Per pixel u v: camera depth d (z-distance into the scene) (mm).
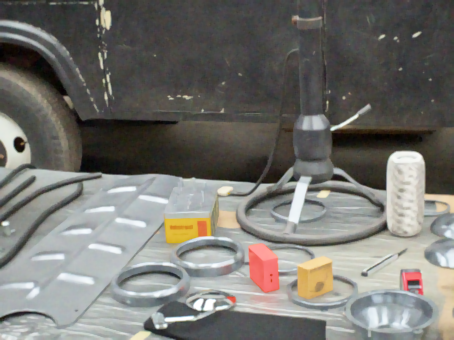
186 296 2016
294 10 3871
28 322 1943
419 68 3812
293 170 2360
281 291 2013
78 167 4641
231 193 2577
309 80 2266
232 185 2662
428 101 3856
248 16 3934
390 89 3879
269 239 2260
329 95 3962
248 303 1969
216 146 5674
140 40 4106
